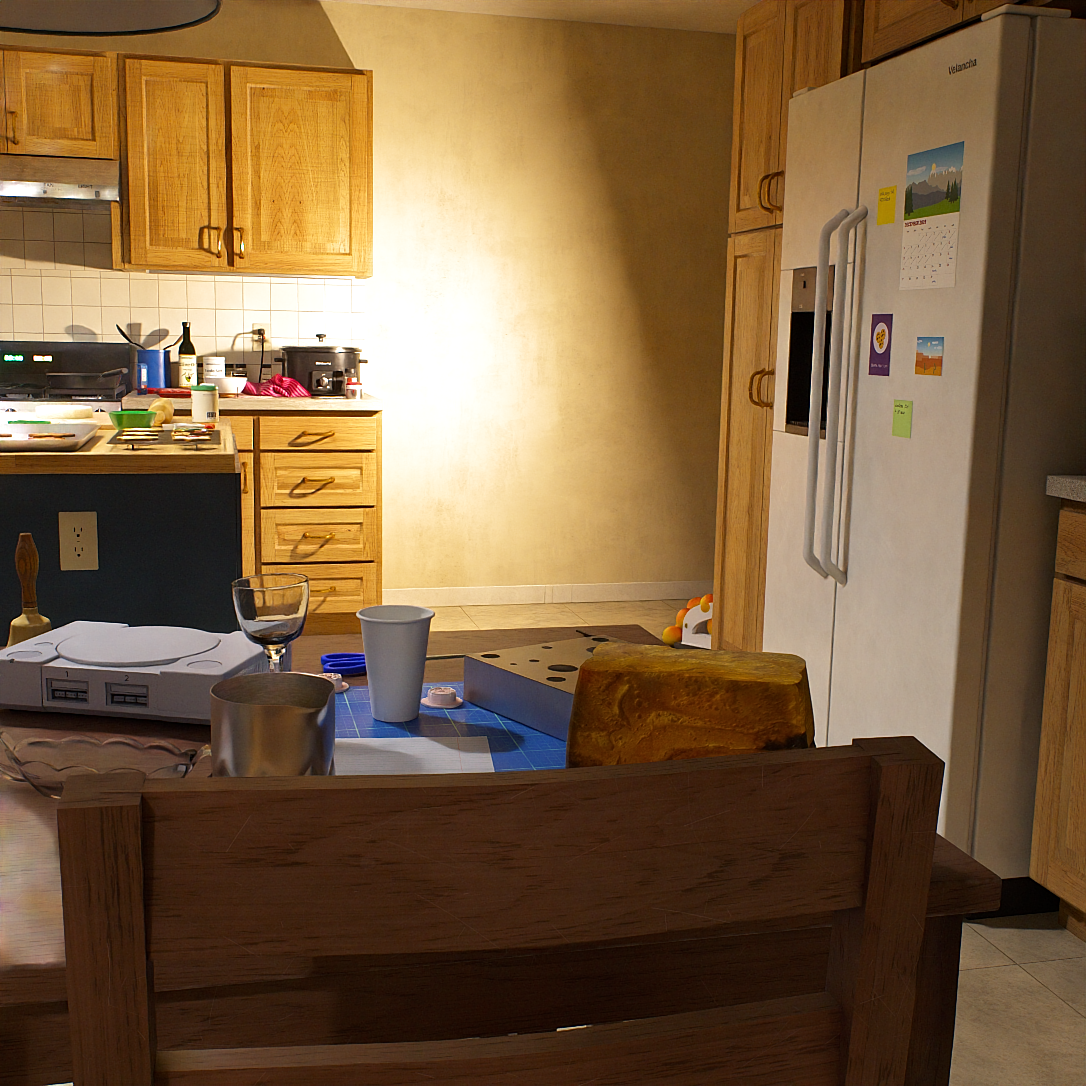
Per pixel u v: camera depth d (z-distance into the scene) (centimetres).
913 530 265.0
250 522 471.2
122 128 469.9
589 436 562.6
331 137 486.0
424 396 542.6
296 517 475.0
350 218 492.5
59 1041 87.7
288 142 482.6
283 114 480.6
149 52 496.4
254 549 475.1
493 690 138.5
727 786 62.5
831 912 96.0
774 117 365.5
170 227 477.4
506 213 538.7
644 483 572.0
